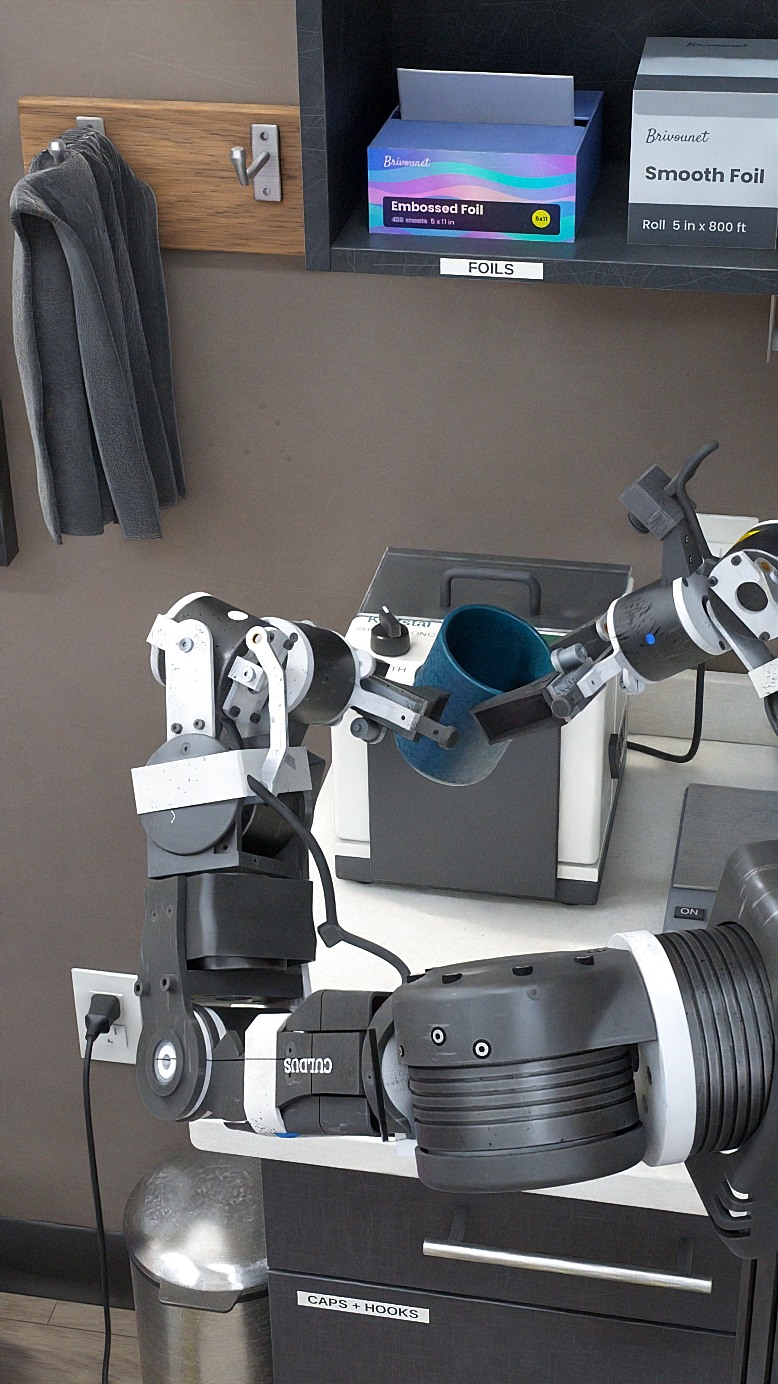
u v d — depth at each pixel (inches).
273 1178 63.02
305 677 47.78
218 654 45.76
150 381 70.55
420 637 65.47
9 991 87.88
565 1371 64.58
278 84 66.86
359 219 61.40
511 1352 64.64
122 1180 91.98
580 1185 57.35
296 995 45.62
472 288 68.91
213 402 72.75
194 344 71.82
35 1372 92.25
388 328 70.16
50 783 82.16
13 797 82.85
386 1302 64.64
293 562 75.22
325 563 74.99
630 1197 57.21
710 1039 36.84
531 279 58.80
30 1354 93.10
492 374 70.24
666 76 58.15
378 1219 63.00
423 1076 37.34
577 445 70.89
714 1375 63.43
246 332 71.23
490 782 64.31
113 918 84.87
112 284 66.75
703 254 58.43
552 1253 62.30
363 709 49.31
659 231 58.92
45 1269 95.47
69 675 79.50
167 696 45.78
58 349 68.30
